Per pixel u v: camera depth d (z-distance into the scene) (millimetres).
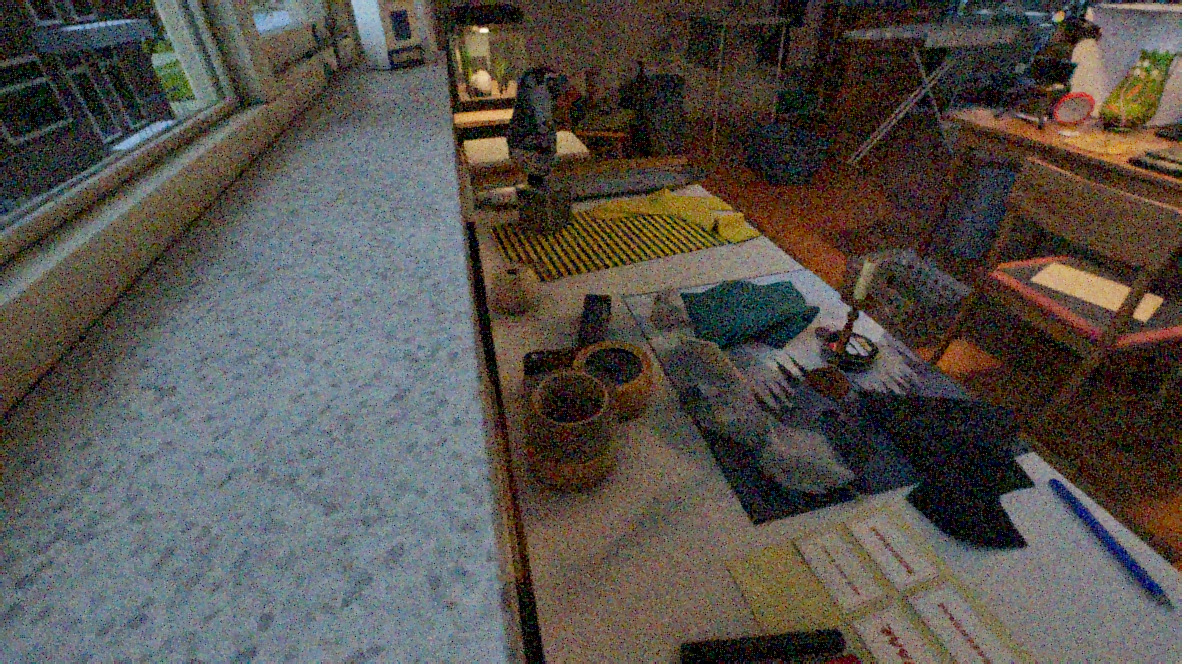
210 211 385
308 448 186
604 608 441
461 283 283
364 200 394
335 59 927
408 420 197
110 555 152
